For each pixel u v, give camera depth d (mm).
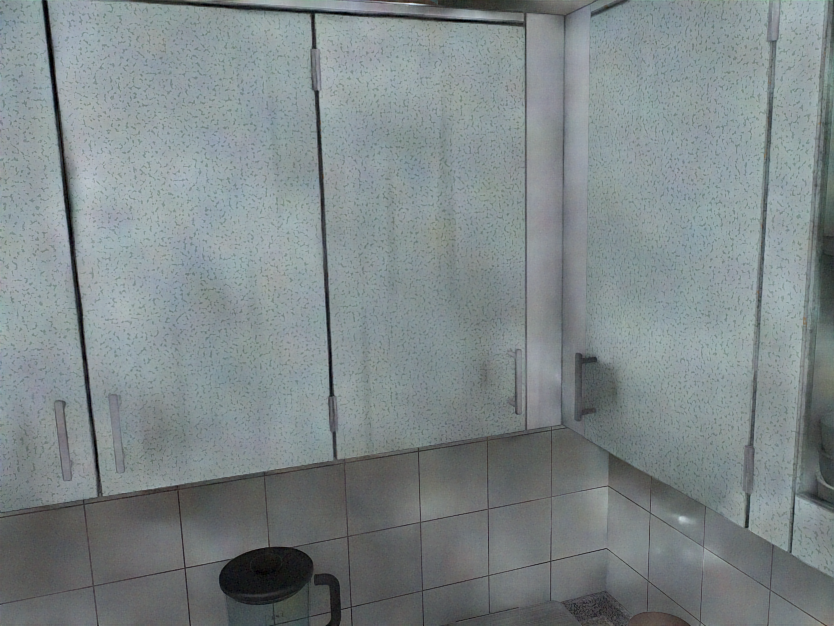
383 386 983
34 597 1161
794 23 639
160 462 893
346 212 927
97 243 829
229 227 879
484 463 1420
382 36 908
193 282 874
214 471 919
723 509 776
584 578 1553
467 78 957
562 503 1501
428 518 1394
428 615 1428
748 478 733
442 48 938
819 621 1040
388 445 999
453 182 973
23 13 769
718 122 736
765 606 1137
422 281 979
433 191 965
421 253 972
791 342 671
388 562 1378
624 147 889
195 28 831
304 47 877
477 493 1425
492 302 1022
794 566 1075
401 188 948
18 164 789
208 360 894
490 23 965
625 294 912
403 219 956
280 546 1296
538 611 1384
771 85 672
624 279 911
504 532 1462
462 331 1012
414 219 961
